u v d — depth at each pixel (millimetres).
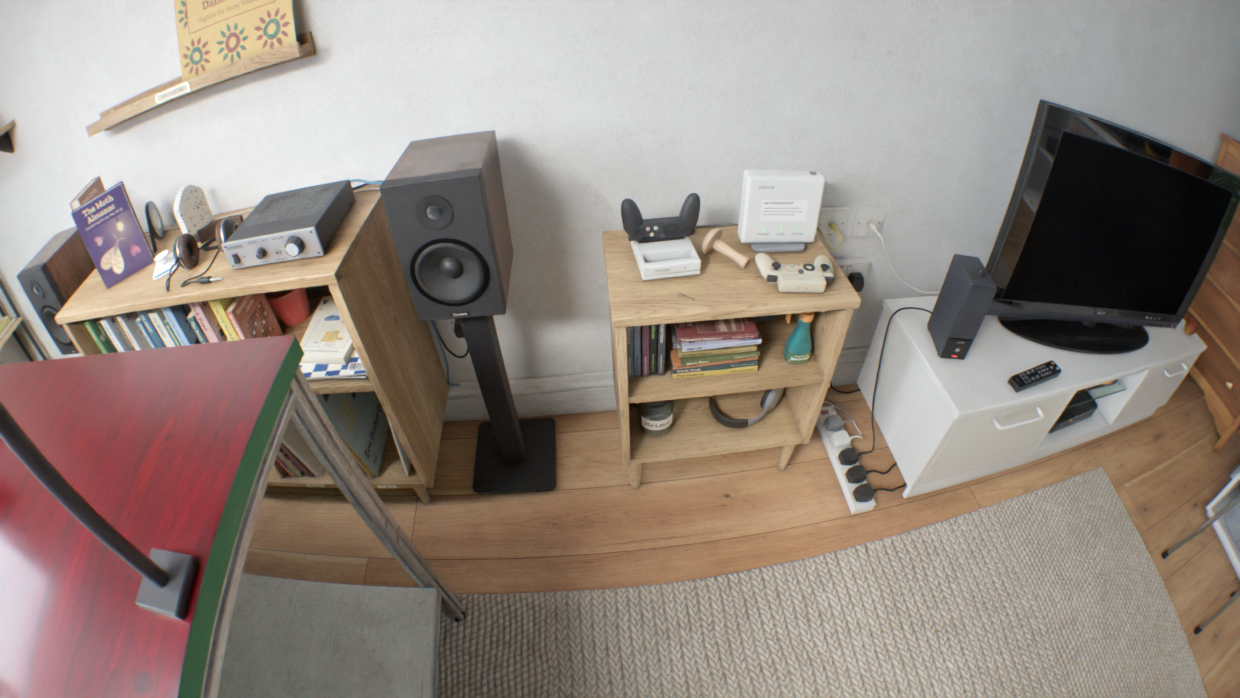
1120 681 727
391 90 931
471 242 880
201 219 939
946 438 1098
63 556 272
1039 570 1056
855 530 1242
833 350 1077
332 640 803
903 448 1275
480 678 960
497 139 1037
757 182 1015
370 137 987
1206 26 814
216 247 875
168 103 814
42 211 847
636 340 1082
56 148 760
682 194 1170
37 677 162
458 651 1004
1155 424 1370
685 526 1282
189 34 707
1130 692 691
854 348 1552
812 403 1209
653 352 1109
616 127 1052
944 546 1165
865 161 1152
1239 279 1093
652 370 1143
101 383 465
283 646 771
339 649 791
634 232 1056
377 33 849
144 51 716
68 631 216
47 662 180
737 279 1033
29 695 141
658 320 957
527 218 1165
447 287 944
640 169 1120
